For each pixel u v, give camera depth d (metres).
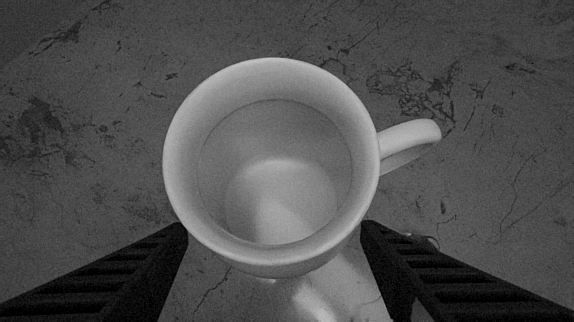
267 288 0.501
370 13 0.634
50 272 0.504
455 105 0.585
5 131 0.563
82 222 0.524
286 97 0.123
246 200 0.217
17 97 0.579
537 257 0.518
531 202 0.540
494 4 0.522
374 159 0.097
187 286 0.500
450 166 0.555
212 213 0.172
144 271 0.089
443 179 0.549
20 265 0.506
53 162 0.549
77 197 0.534
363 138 0.101
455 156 0.560
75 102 0.578
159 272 0.097
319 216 0.214
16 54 0.787
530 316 0.073
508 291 0.081
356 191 0.099
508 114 0.581
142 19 0.625
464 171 0.553
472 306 0.074
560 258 0.518
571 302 0.501
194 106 0.103
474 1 0.540
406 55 0.611
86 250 0.513
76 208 0.530
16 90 0.583
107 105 0.578
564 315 0.073
